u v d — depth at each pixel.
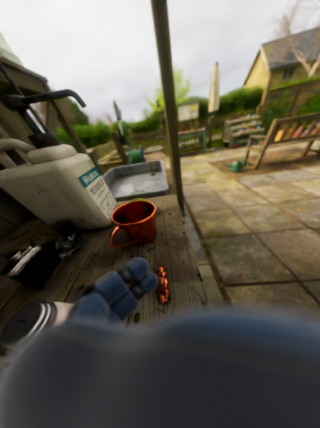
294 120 1.815
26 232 0.447
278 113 4.003
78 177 0.268
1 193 0.462
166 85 0.787
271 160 2.701
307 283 0.811
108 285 0.085
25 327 0.115
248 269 0.943
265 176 2.129
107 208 0.367
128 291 0.096
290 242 1.066
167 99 0.832
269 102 3.816
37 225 0.476
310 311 0.704
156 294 0.209
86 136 4.465
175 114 0.888
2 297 0.252
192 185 2.332
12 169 0.256
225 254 1.075
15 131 0.506
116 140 1.363
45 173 0.247
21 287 0.264
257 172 2.324
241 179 2.189
